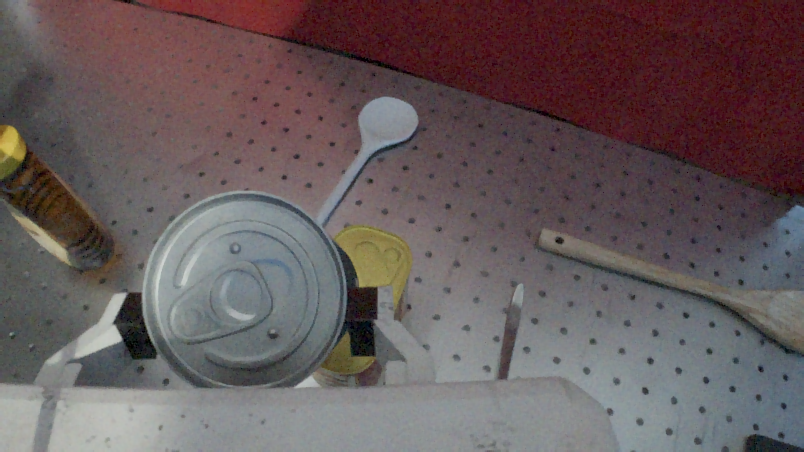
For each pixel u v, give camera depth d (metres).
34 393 0.125
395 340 0.152
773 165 0.468
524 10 0.435
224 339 0.164
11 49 0.564
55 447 0.112
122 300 0.166
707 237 0.463
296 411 0.123
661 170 0.498
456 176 0.484
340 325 0.163
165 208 0.457
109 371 0.159
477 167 0.490
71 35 0.572
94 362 0.152
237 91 0.529
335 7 0.513
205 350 0.164
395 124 0.507
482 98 0.534
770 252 0.457
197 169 0.479
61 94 0.524
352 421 0.121
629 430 0.376
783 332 0.409
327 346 0.166
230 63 0.549
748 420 0.380
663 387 0.393
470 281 0.433
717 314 0.425
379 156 0.493
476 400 0.126
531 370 0.398
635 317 0.422
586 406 0.122
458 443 0.117
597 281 0.437
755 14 0.357
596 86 0.473
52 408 0.121
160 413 0.122
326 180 0.477
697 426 0.378
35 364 0.381
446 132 0.510
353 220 0.458
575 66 0.466
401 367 0.144
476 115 0.522
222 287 0.166
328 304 0.167
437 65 0.523
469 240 0.452
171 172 0.476
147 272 0.162
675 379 0.396
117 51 0.557
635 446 0.370
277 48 0.562
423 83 0.542
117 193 0.463
